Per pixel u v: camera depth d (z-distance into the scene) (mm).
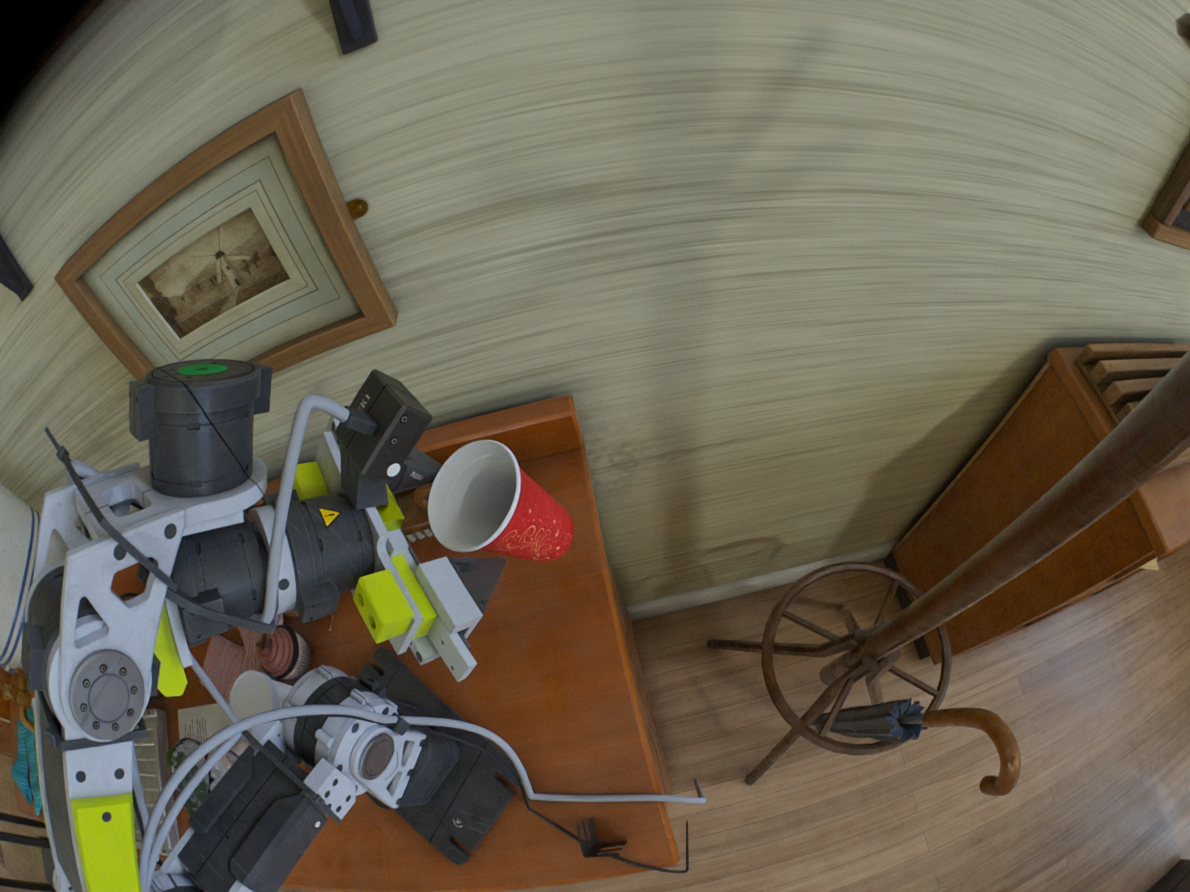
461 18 184
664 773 968
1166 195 386
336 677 313
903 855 1145
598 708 473
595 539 545
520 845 410
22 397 171
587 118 289
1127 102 279
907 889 1101
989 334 646
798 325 562
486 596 292
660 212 387
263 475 180
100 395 262
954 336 637
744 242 438
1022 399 788
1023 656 1386
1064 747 1261
